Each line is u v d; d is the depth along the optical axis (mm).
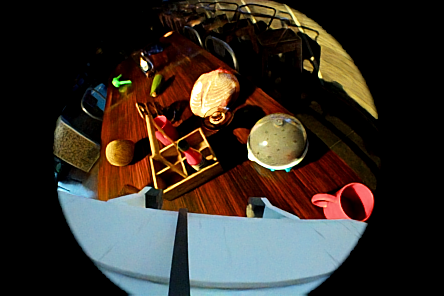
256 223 68
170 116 660
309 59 1464
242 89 632
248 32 1416
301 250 52
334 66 1229
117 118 853
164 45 1282
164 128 522
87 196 1923
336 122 1359
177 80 841
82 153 2009
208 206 429
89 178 2100
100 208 62
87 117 3304
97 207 63
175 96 761
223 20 1703
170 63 1004
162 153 507
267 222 70
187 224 57
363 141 1184
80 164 2027
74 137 1841
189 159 393
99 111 3185
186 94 739
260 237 59
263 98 570
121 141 566
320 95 1568
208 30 1812
